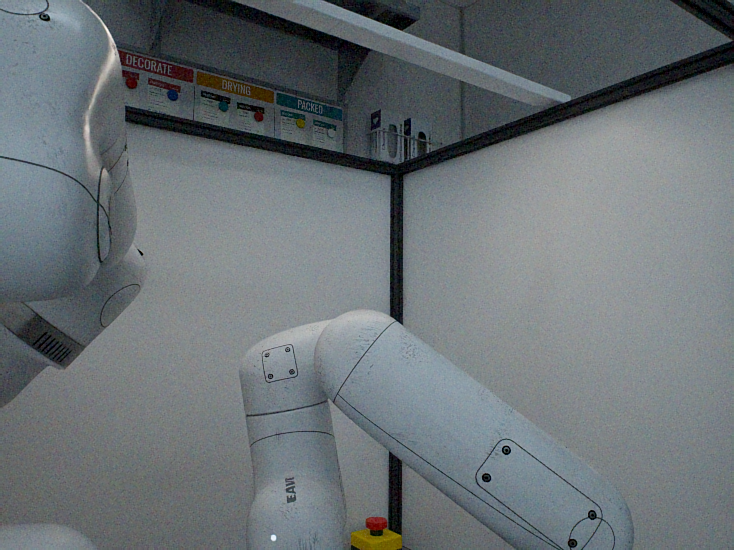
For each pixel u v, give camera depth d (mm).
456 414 412
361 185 1196
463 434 409
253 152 1063
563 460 412
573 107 878
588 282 862
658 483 760
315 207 1130
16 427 824
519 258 970
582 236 875
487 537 990
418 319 1170
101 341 895
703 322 727
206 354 987
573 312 879
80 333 454
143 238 941
